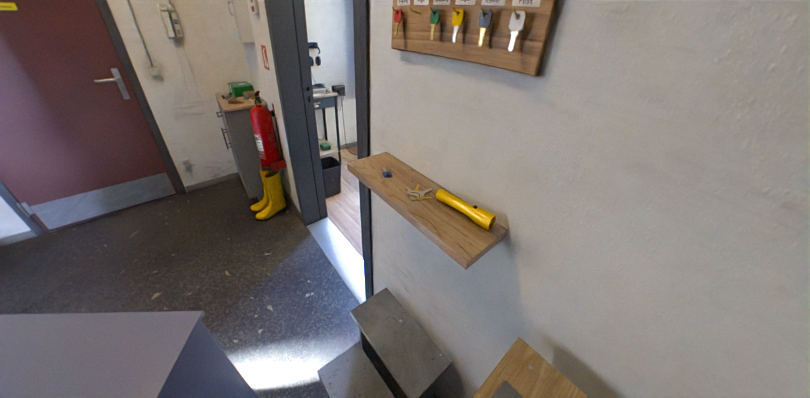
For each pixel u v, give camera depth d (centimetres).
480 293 66.8
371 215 104.2
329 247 193.1
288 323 140.8
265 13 137.6
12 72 132.0
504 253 56.4
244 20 165.8
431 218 54.3
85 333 55.3
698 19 23.7
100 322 58.0
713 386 31.6
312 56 262.7
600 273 40.8
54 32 137.7
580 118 36.4
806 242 22.0
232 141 191.8
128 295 140.9
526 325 57.4
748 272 26.1
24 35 129.6
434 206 58.0
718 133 25.2
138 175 201.6
